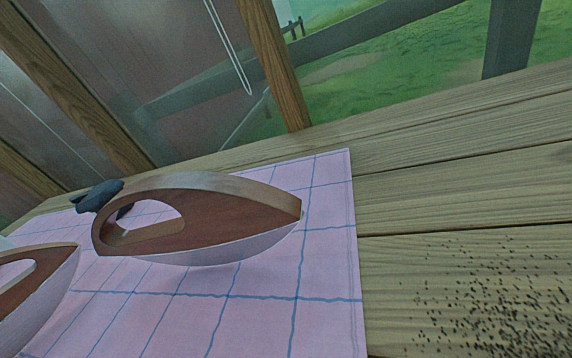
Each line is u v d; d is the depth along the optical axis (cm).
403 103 40.7
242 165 46.1
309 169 35.1
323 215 26.3
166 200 18.0
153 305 25.1
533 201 18.7
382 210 23.8
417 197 23.4
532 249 16.1
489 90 33.8
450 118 31.9
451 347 13.7
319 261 21.7
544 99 27.8
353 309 17.3
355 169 30.9
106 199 43.8
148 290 27.3
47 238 54.6
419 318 15.4
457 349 13.6
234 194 16.7
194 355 19.1
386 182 26.8
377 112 41.8
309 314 18.2
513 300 14.3
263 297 20.9
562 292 13.7
